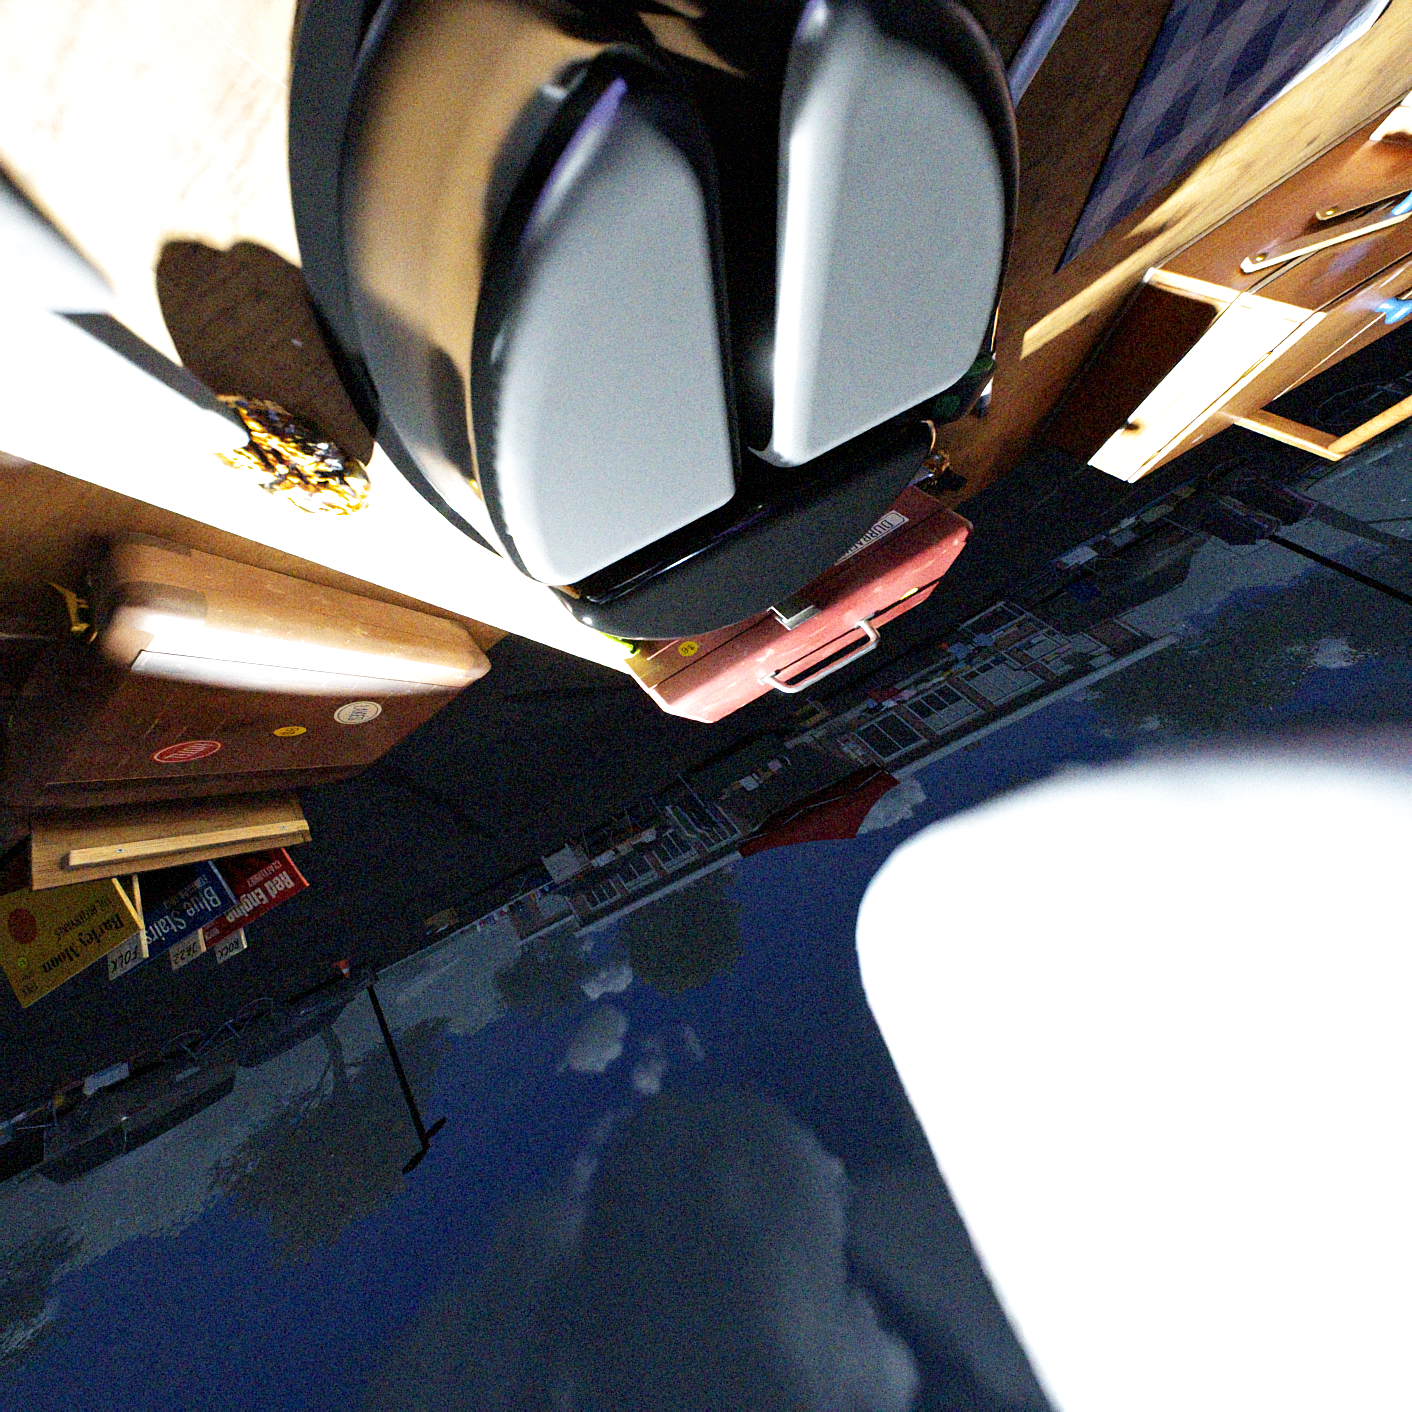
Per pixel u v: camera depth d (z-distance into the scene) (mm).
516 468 121
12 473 287
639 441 131
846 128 87
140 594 303
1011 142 107
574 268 87
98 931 501
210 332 131
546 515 139
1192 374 348
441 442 134
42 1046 2996
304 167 112
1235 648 19449
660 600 226
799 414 154
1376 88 269
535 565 160
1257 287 293
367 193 109
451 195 90
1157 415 388
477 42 84
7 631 337
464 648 569
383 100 100
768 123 88
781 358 134
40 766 382
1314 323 282
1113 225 264
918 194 106
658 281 96
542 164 77
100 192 103
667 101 74
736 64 85
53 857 467
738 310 130
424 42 92
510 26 81
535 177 78
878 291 124
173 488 160
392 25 97
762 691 504
